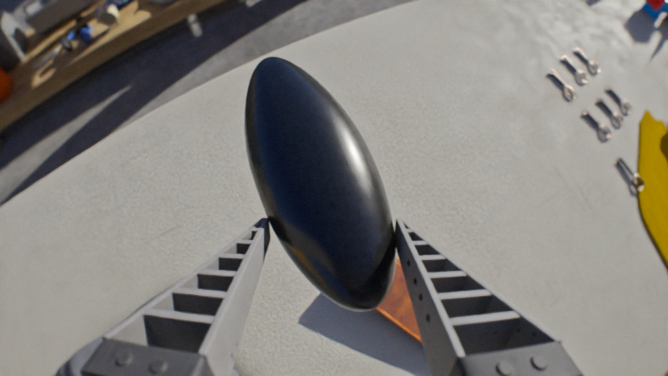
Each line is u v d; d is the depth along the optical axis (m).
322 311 0.321
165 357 0.066
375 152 0.384
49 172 1.209
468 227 0.348
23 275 0.334
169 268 0.340
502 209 0.353
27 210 0.370
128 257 0.345
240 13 1.496
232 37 1.432
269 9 1.496
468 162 0.376
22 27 1.669
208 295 0.093
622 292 0.305
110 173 0.387
